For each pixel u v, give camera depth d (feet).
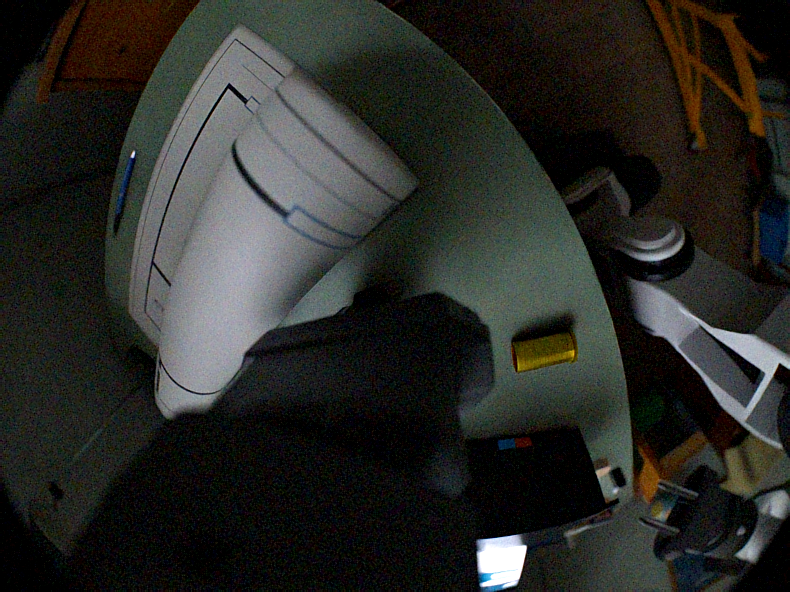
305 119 0.219
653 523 0.304
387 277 0.561
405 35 0.309
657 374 3.699
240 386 0.242
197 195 0.494
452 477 0.189
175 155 0.438
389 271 0.554
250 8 0.246
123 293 0.719
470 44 1.804
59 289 0.705
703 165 1.647
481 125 0.391
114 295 0.743
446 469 0.184
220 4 0.216
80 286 0.927
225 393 0.232
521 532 0.470
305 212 0.283
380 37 0.314
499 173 0.431
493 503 0.583
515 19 1.503
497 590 0.969
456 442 0.175
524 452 0.726
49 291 0.597
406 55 0.333
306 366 0.254
